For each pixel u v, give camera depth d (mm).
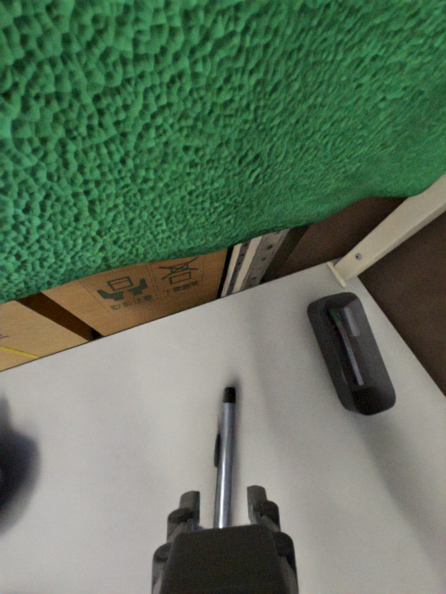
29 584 198
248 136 69
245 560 63
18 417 240
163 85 52
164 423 255
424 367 343
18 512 213
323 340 294
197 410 265
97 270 90
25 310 563
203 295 932
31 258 73
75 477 228
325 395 294
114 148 59
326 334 286
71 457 233
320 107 74
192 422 259
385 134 91
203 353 291
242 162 75
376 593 228
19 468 225
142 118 56
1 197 57
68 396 253
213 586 56
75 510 219
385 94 77
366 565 235
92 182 63
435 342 319
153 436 249
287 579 96
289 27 52
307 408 284
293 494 248
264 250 543
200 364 285
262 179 86
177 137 62
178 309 957
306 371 303
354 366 278
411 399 310
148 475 236
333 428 280
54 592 198
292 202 106
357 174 107
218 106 59
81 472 230
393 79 74
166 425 254
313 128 79
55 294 560
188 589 56
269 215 107
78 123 53
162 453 244
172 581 58
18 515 213
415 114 90
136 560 212
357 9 56
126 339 284
